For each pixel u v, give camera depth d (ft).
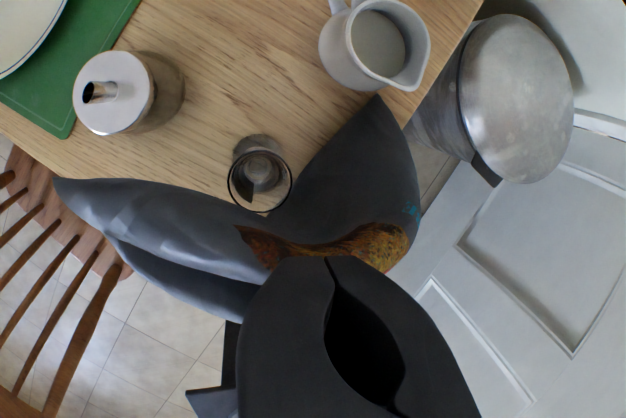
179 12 0.935
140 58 0.710
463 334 2.489
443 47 1.018
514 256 2.405
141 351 4.202
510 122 1.500
